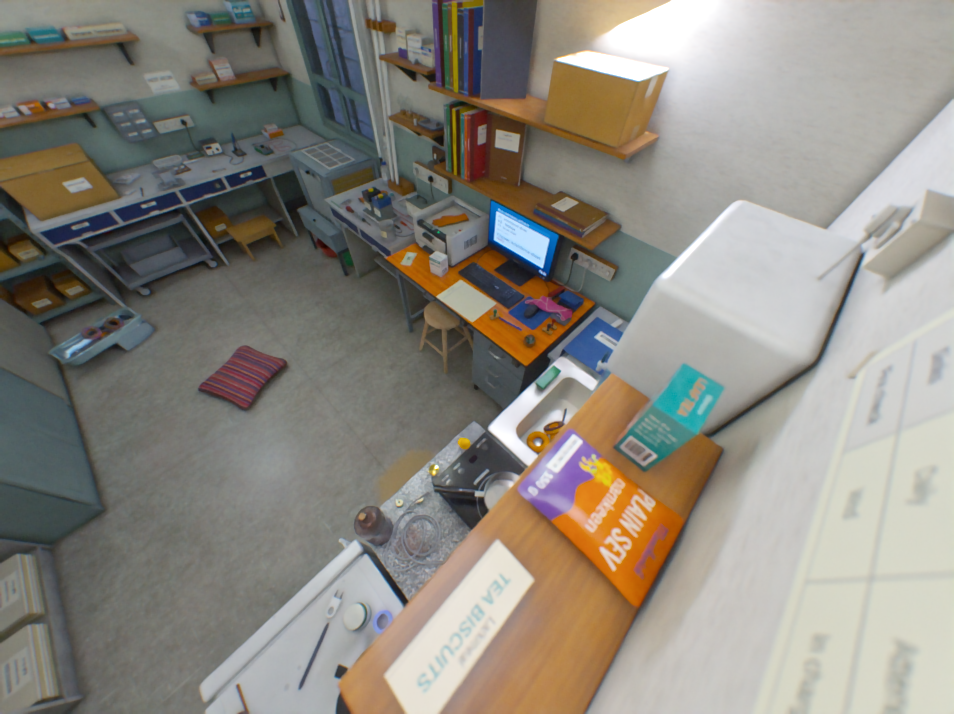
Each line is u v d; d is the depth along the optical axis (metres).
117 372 2.467
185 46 2.617
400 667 0.315
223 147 3.063
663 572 0.403
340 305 2.950
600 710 0.318
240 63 2.891
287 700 0.874
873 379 0.304
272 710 0.862
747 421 0.510
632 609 0.386
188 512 1.901
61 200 2.285
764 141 1.092
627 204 1.524
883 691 0.143
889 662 0.148
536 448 1.451
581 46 1.309
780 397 0.464
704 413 0.391
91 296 2.781
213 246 3.113
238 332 2.731
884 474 0.221
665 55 1.148
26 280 2.722
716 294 0.491
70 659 1.508
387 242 2.215
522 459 1.284
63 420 2.058
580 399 1.575
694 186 1.300
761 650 0.211
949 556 0.157
